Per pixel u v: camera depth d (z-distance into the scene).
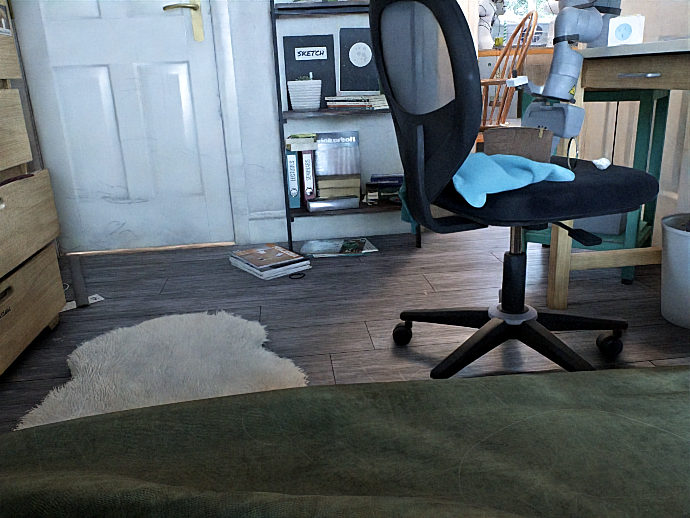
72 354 1.555
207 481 0.267
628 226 1.901
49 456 0.287
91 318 1.887
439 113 1.120
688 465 0.262
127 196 2.552
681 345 1.525
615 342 1.468
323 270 2.246
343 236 2.678
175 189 2.561
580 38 1.359
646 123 1.790
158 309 1.936
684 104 2.043
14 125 1.618
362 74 2.485
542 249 2.376
